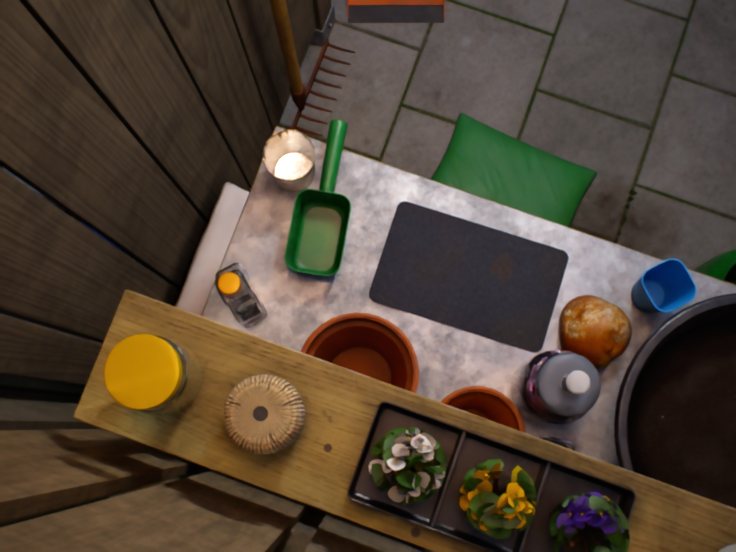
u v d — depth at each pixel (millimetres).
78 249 1267
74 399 1565
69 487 756
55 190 1129
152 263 1621
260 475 936
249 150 2025
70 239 1228
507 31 2366
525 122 2329
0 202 1004
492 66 2351
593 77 2345
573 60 2353
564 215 2254
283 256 1358
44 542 550
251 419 874
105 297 1443
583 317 1286
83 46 1068
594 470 936
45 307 1226
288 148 1363
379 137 2321
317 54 2357
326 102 2336
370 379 951
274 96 2077
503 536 832
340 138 1335
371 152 2315
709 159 2311
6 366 1139
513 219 1366
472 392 1234
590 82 2343
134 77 1248
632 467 1171
